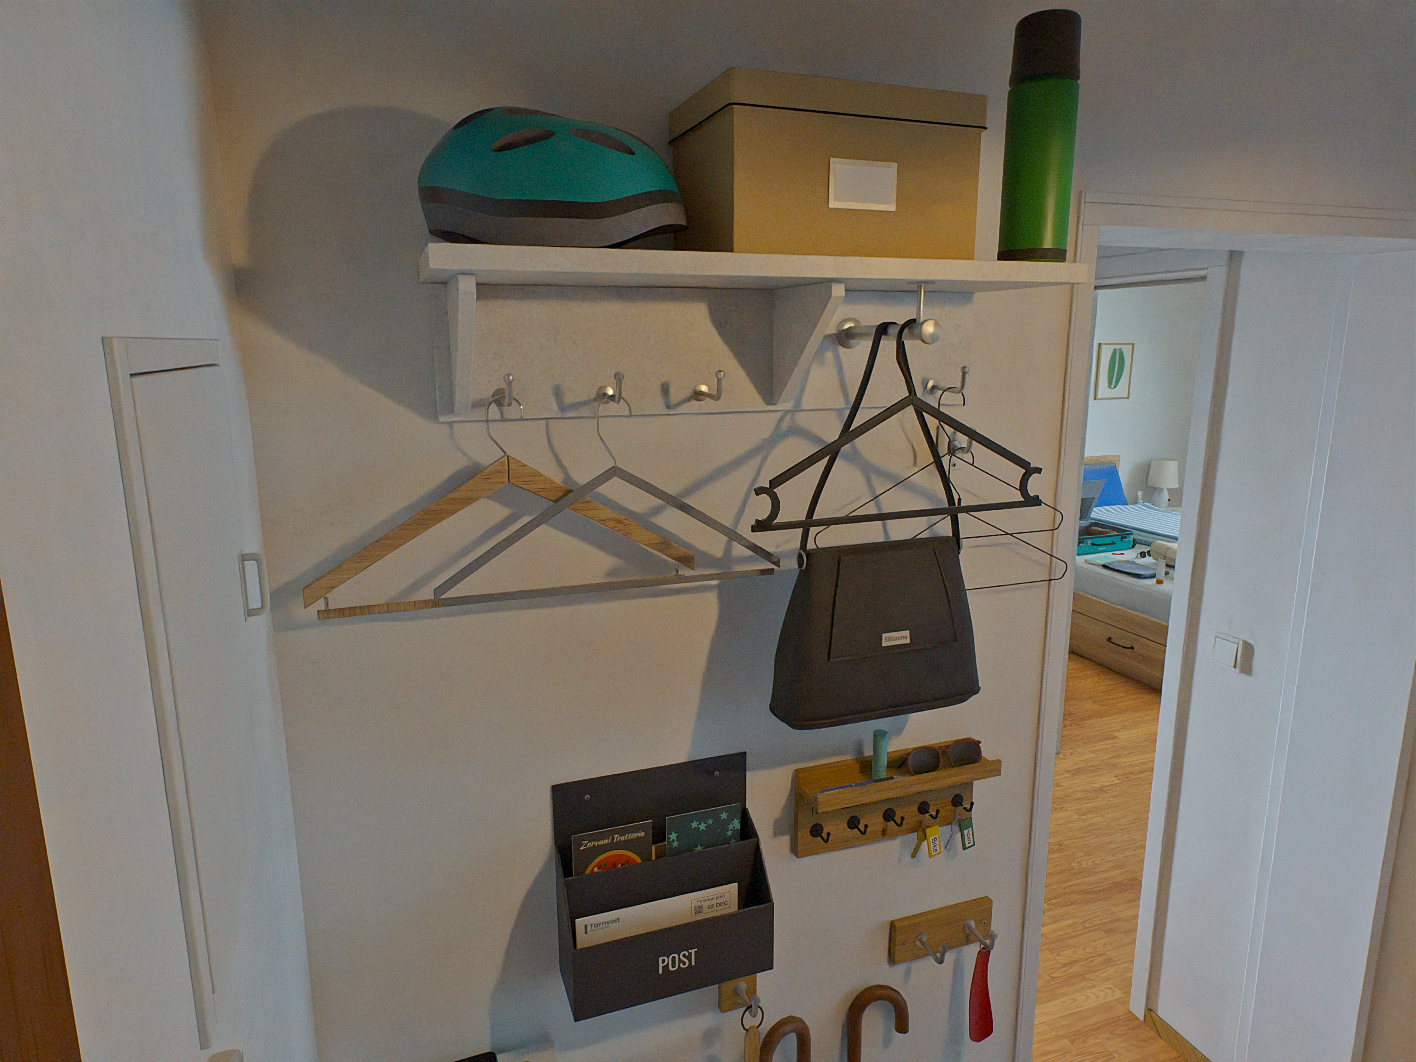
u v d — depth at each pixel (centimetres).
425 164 82.9
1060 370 128.2
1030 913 146.3
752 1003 121.0
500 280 92.3
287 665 99.3
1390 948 181.4
